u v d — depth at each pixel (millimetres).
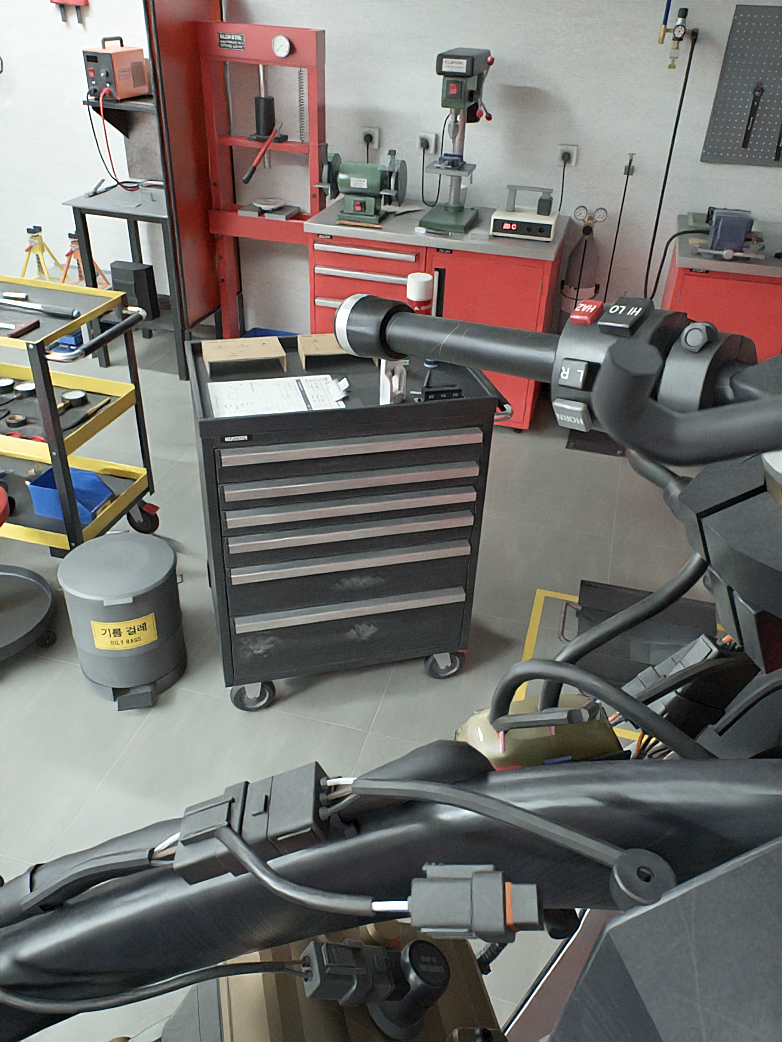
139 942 338
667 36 3418
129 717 2331
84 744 2246
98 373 4228
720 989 206
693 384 320
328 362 2165
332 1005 384
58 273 4558
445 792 260
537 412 4074
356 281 3672
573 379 337
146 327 4107
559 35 3510
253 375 2076
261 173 4127
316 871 319
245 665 2200
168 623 2328
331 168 3570
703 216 3624
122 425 3773
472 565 2225
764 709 444
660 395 330
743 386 314
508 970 1790
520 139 3747
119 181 4342
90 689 2397
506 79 3641
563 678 318
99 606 2186
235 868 285
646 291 3711
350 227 3524
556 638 2684
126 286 4051
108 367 4294
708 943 214
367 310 462
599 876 287
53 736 2265
